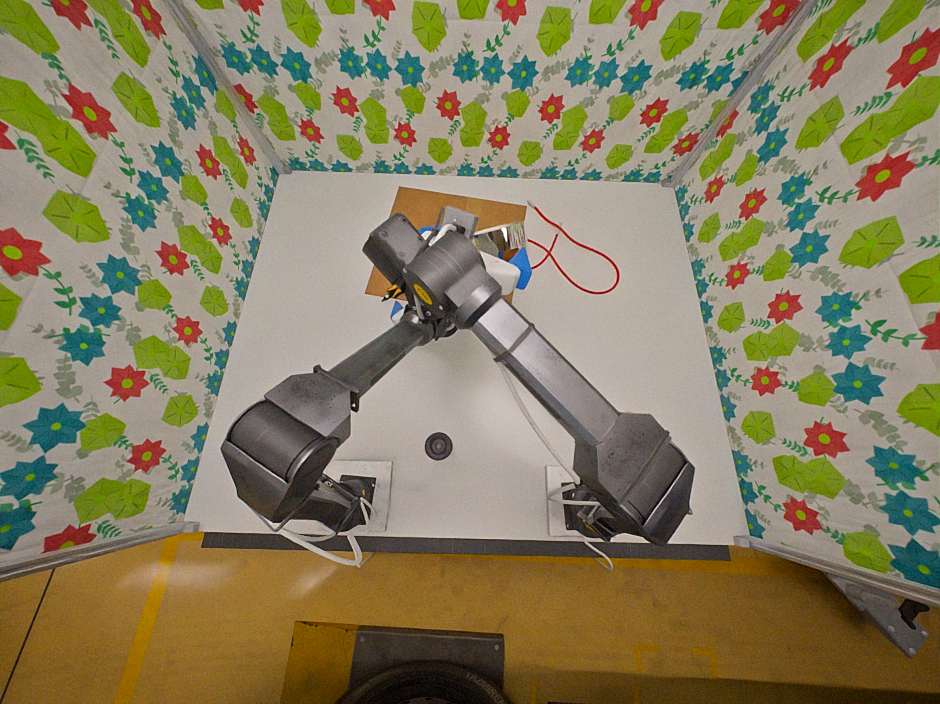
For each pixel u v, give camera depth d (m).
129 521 0.540
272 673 1.154
